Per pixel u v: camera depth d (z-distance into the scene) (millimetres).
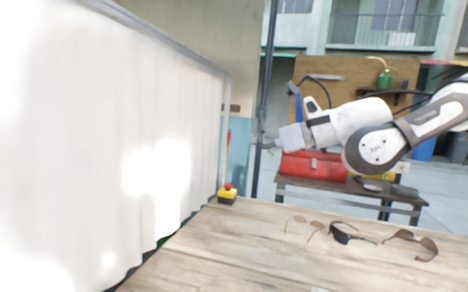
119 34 492
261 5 1800
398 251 838
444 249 881
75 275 456
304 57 1739
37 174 357
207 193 1087
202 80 900
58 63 377
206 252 731
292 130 625
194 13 1927
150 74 606
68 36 391
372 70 1651
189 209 950
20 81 324
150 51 594
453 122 485
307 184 1437
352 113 589
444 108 490
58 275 412
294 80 1780
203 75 900
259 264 698
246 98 1934
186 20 1951
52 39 364
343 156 596
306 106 630
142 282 587
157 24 2013
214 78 1038
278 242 825
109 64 471
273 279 641
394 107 1655
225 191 1110
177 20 1968
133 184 592
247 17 1837
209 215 981
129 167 573
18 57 318
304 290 611
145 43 580
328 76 1690
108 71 472
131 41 520
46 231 381
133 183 591
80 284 476
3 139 320
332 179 1538
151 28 523
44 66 353
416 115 497
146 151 642
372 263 753
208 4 1890
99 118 471
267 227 924
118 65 499
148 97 615
